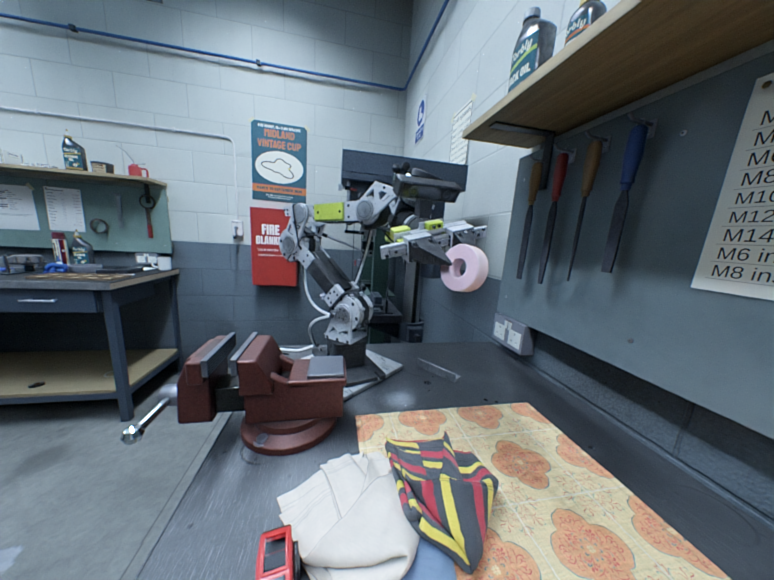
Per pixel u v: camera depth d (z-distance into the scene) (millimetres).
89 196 1915
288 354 741
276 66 1972
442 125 1472
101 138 1888
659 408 474
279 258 2174
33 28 1707
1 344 2020
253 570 267
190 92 1936
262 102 2037
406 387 617
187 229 2110
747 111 355
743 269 356
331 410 449
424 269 1074
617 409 543
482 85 1074
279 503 333
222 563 271
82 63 1788
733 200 366
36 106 1786
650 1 311
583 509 351
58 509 1148
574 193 611
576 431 503
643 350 470
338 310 617
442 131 1471
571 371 650
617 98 509
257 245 2121
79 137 1863
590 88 484
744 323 355
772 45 359
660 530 330
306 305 2424
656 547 311
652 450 467
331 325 638
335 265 681
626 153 467
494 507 345
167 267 2024
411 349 835
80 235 1875
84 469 1340
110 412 1753
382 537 266
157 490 1258
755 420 344
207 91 1955
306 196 2235
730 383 366
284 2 1938
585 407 583
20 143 1808
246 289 2292
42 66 1752
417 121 1911
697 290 402
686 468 437
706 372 390
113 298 1546
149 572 260
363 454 408
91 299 1493
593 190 567
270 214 2093
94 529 1082
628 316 495
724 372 372
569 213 623
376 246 1520
